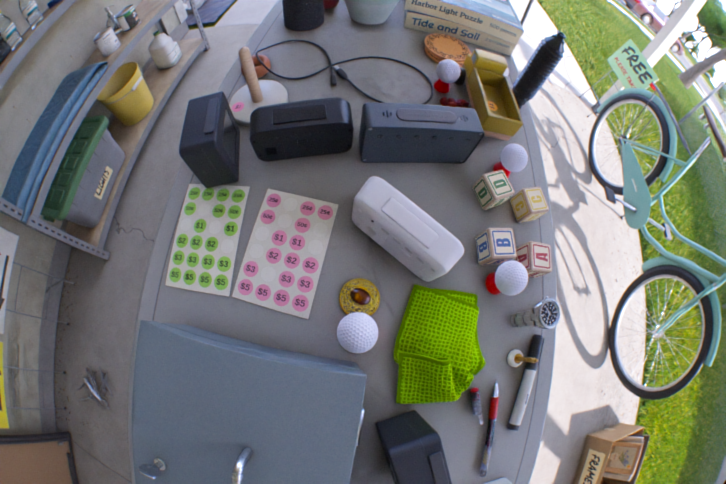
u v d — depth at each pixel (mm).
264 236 348
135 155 1115
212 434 193
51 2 324
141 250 1048
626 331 1058
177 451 181
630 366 990
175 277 322
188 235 341
